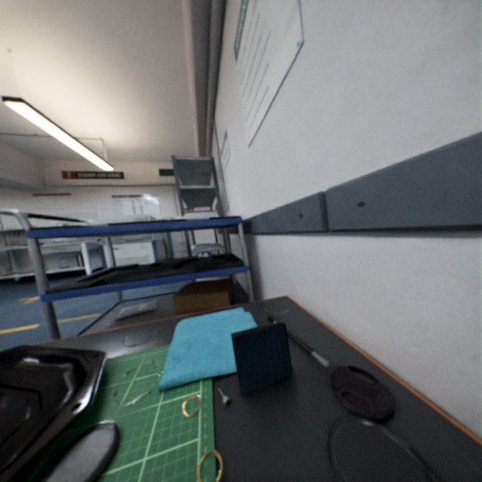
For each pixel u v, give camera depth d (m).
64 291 0.638
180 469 0.141
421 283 0.211
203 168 1.738
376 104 0.228
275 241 0.623
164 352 0.286
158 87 1.826
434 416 0.165
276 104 0.469
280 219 0.512
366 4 0.221
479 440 0.146
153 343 0.317
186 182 2.147
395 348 0.256
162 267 0.917
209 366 0.239
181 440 0.161
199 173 1.870
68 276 3.016
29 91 1.748
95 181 3.345
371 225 0.241
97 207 3.364
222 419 0.178
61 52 1.421
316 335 0.301
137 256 2.859
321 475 0.132
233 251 1.603
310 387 0.205
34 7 1.142
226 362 0.247
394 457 0.136
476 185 0.145
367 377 0.208
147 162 3.584
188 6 0.876
